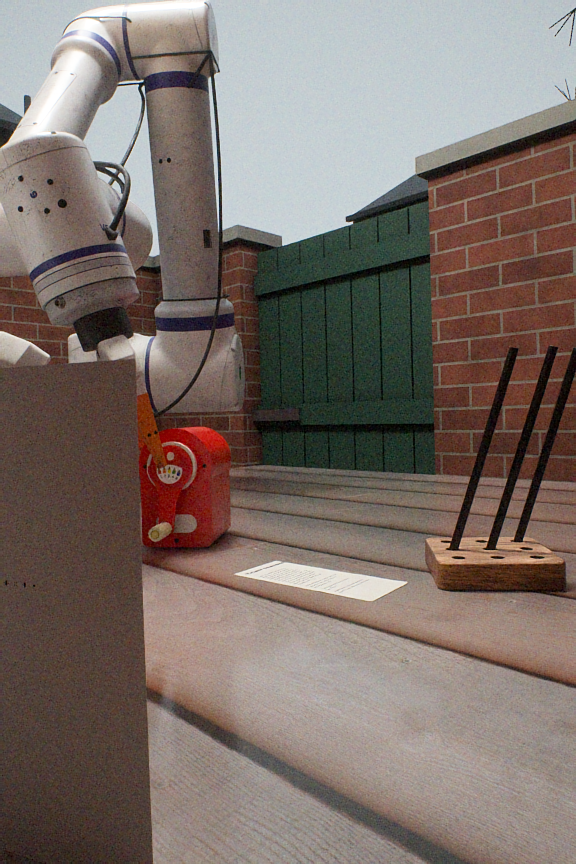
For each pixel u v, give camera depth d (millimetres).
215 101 1035
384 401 2282
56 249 564
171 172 1079
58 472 173
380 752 237
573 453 1726
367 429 2375
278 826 195
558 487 1027
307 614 406
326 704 278
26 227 567
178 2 1022
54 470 174
